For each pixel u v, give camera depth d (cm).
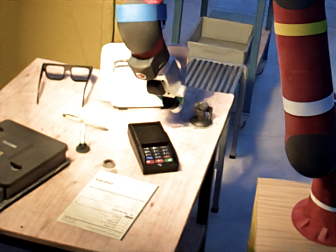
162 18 152.5
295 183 188.2
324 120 137.1
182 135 171.6
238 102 301.2
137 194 145.2
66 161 150.5
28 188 138.8
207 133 174.4
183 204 144.6
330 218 164.9
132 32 146.3
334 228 165.6
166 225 137.0
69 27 283.2
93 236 130.1
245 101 331.7
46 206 136.3
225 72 286.5
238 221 269.2
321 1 130.4
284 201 179.3
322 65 133.6
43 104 175.6
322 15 131.1
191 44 328.9
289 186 186.4
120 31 147.9
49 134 162.4
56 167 147.6
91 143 161.7
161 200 144.7
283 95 138.3
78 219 134.0
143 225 135.8
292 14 130.1
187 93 193.8
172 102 170.8
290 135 140.1
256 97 375.3
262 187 184.1
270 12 387.4
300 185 187.6
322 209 165.3
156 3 151.0
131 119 175.4
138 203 142.3
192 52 330.5
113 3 283.9
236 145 310.1
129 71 175.2
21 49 280.8
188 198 146.9
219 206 276.8
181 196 147.2
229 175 299.4
